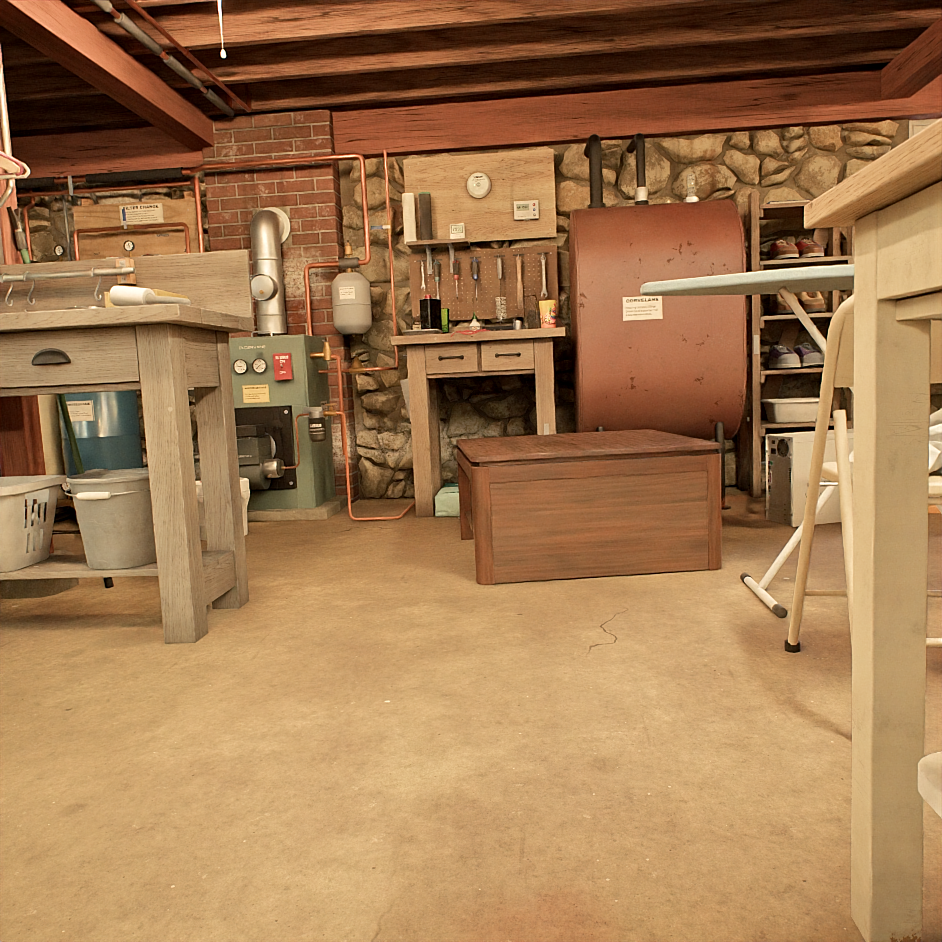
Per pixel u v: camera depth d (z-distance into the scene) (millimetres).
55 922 1015
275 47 3754
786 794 1235
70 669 1959
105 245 4443
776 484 3337
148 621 2342
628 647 1927
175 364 2059
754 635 1970
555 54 3665
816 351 3979
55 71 3851
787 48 3947
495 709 1603
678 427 3746
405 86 4116
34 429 2733
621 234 3595
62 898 1063
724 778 1292
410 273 4338
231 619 2322
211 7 3364
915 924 894
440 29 3685
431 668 1849
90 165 4440
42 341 2058
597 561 2586
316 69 3750
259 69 3772
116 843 1188
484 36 3672
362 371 4161
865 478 863
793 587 2376
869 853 891
